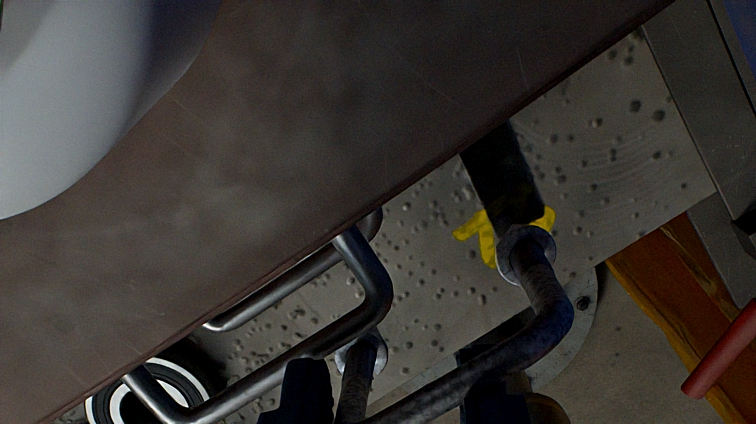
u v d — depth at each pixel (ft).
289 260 0.618
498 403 0.622
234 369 1.510
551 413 3.194
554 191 1.335
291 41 0.537
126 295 0.629
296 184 0.583
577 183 1.329
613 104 1.270
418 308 1.441
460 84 0.549
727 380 4.868
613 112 1.276
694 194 1.339
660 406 4.963
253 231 0.600
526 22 0.531
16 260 0.616
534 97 0.585
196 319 0.639
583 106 1.271
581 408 4.977
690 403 4.950
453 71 0.545
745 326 1.265
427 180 1.327
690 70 1.213
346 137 0.566
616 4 0.527
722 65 1.211
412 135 0.565
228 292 0.626
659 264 4.507
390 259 1.395
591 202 1.344
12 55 0.273
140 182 0.585
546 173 1.321
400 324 1.458
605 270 4.525
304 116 0.559
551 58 0.542
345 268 1.405
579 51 0.540
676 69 1.212
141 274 0.620
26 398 0.678
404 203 1.346
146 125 0.565
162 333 0.645
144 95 0.317
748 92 1.229
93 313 0.637
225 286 0.623
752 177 1.289
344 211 0.592
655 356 4.792
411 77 0.547
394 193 0.618
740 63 1.210
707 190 1.336
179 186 0.585
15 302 0.634
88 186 0.587
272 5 0.528
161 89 0.372
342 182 0.582
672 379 4.868
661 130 1.290
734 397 4.926
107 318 0.639
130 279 0.622
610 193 1.337
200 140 0.569
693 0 1.171
